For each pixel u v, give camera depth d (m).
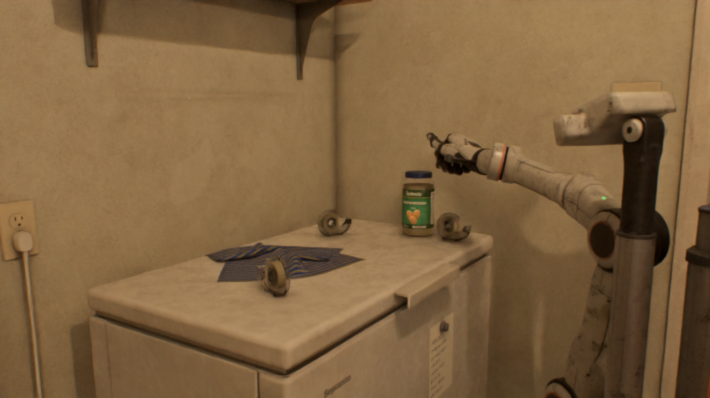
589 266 1.610
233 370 0.961
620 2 1.469
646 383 1.573
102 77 1.254
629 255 0.800
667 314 1.518
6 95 1.092
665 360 1.524
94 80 1.239
